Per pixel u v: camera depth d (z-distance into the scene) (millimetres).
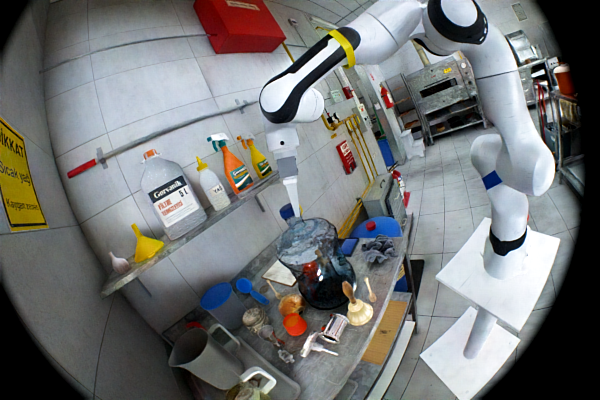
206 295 624
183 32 937
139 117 724
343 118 1925
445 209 1568
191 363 279
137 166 688
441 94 2640
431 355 519
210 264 801
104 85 614
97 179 559
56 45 403
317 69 319
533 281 144
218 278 805
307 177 1356
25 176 195
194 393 290
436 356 497
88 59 549
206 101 973
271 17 1225
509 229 228
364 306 422
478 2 1648
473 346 328
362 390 362
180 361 309
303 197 1288
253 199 1039
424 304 879
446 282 378
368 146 2201
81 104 532
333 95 1812
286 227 1140
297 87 342
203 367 291
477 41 172
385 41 285
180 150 834
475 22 147
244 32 998
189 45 954
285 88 351
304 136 1435
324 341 399
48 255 195
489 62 186
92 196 532
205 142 927
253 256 955
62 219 347
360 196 1806
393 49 301
